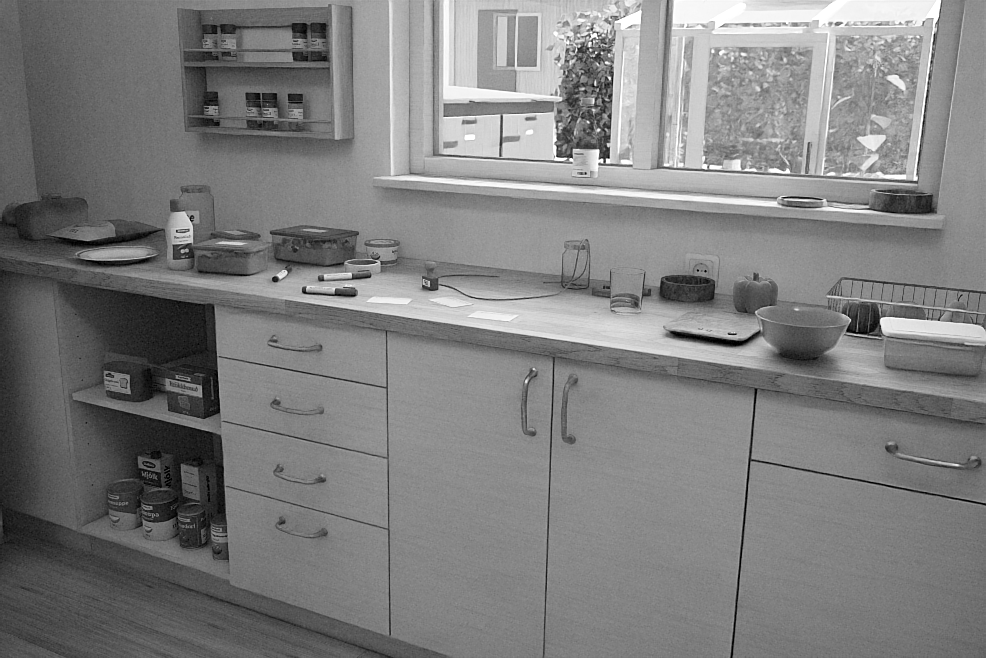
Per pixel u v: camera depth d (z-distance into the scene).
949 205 2.039
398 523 2.187
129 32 3.019
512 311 2.091
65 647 2.389
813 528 1.734
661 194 2.340
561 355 1.874
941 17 2.053
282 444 2.303
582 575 1.986
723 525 1.815
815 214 2.109
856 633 1.739
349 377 2.161
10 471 2.876
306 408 2.241
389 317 2.048
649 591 1.920
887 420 1.632
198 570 2.636
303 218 2.857
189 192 2.802
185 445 3.103
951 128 2.006
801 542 1.750
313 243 2.582
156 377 2.683
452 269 2.551
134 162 3.132
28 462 2.824
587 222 2.435
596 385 1.875
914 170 5.296
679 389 1.796
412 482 2.142
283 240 2.636
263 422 2.316
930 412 1.577
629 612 1.953
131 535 2.725
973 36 1.951
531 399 1.951
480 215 2.575
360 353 2.131
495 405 1.995
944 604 1.654
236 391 2.336
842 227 2.150
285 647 2.405
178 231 2.448
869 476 1.667
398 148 2.695
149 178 3.117
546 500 1.987
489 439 2.020
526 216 2.511
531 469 1.988
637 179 2.447
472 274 2.466
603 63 7.696
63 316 2.622
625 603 1.953
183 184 3.053
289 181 2.851
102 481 2.819
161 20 2.947
